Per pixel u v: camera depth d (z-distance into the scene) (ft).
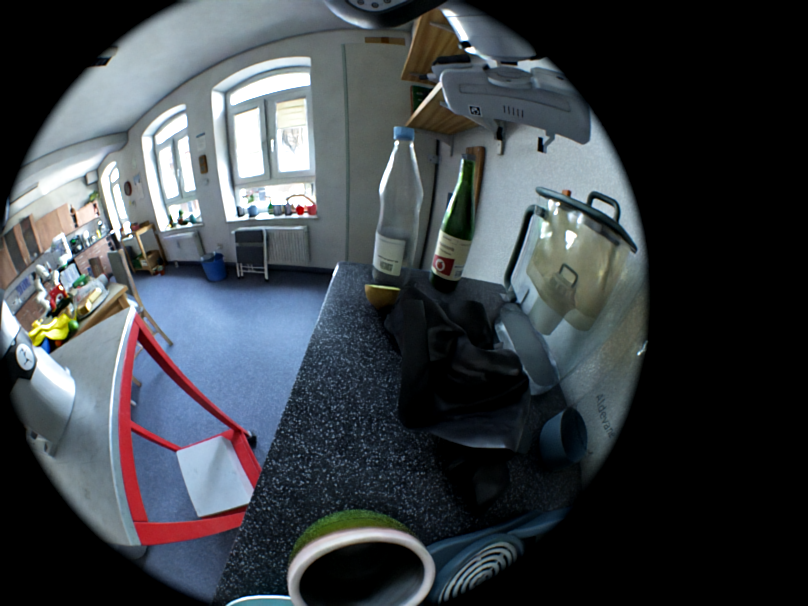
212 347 4.461
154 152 5.584
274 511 0.323
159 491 1.443
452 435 0.365
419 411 0.539
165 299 6.239
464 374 0.504
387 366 0.752
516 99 0.187
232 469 1.583
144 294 6.637
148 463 1.823
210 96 3.578
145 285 7.301
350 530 0.171
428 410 0.560
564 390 0.400
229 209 6.630
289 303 5.817
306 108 4.270
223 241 7.305
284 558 0.186
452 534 0.177
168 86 2.715
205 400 1.676
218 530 0.405
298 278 6.916
